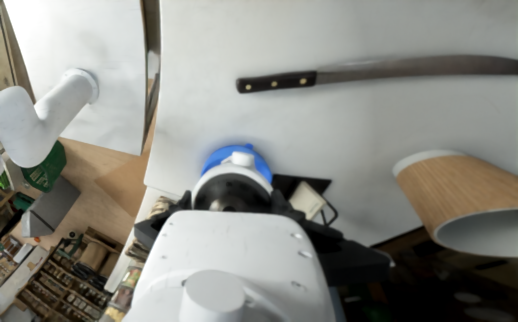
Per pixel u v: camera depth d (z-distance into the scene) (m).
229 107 0.222
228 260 0.051
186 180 0.361
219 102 0.234
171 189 0.407
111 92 0.477
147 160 1.289
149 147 1.228
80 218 2.615
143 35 0.335
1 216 4.943
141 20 0.319
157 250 0.090
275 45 0.126
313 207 0.114
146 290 0.067
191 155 0.325
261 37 0.137
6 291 4.575
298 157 0.142
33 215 1.963
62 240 2.987
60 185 2.205
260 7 0.121
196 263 0.061
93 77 0.489
